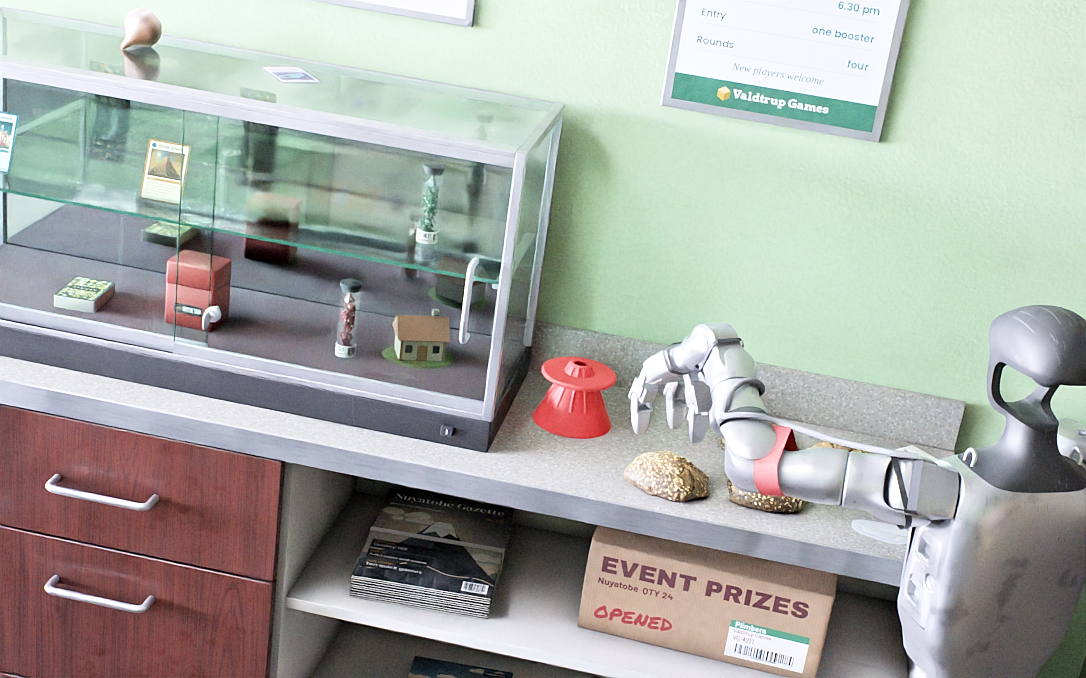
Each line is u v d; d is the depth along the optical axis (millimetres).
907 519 1805
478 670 2635
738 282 2408
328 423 2228
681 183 2368
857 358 2418
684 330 2451
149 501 2227
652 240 2408
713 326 1994
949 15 2212
